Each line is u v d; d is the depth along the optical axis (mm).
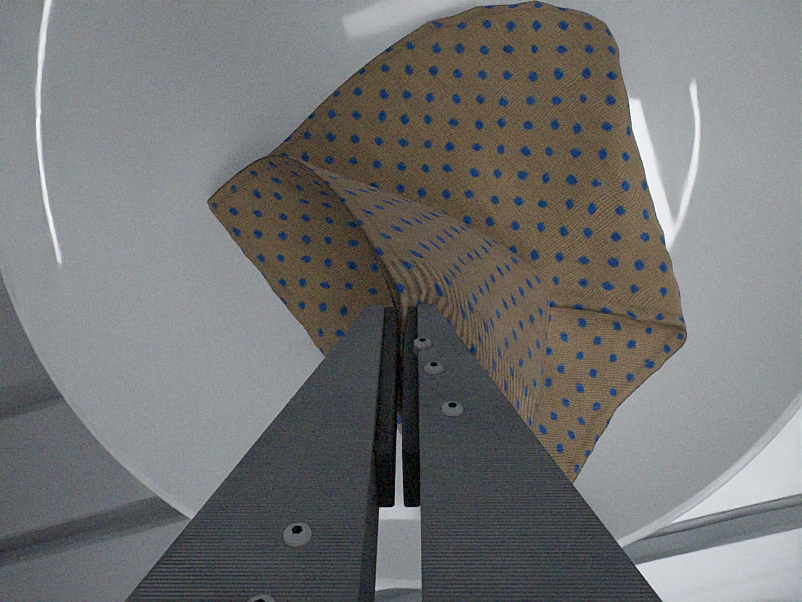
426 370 80
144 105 196
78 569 224
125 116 197
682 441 182
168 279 202
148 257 201
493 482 62
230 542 56
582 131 174
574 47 174
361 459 65
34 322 191
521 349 151
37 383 231
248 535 57
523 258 184
